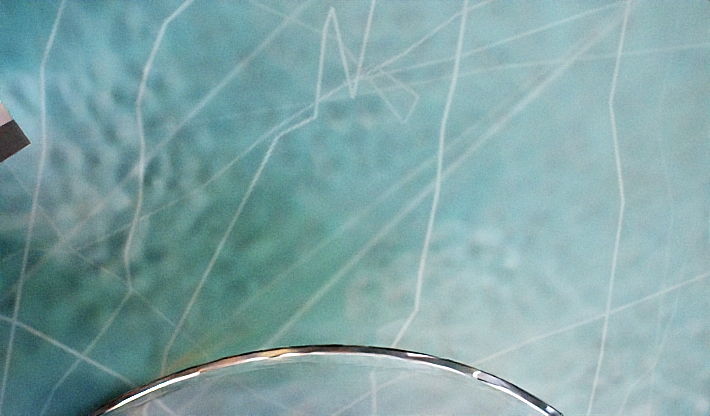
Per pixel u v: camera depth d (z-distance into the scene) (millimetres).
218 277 86
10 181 81
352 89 81
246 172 83
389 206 85
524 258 89
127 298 86
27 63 78
